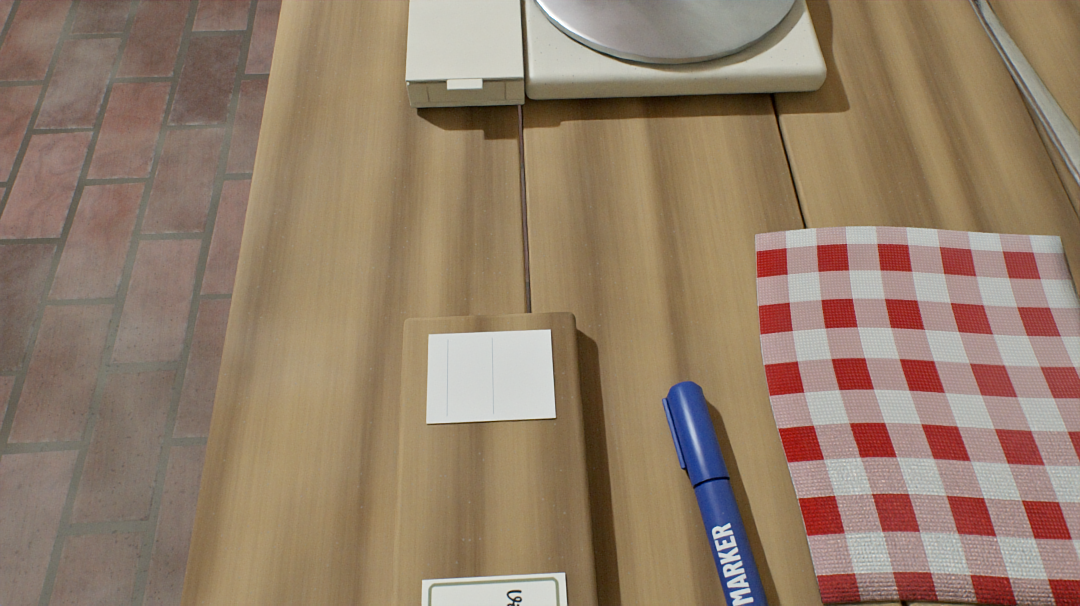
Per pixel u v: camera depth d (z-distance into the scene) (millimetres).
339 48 431
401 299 354
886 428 324
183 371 1206
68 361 1209
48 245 1316
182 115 1459
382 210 378
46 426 1157
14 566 1060
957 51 436
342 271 360
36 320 1246
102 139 1430
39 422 1160
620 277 361
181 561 1065
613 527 304
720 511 294
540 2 413
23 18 1583
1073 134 382
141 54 1537
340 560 297
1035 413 328
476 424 310
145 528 1088
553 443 306
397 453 318
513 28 407
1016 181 391
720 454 307
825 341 344
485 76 390
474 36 404
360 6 448
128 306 1259
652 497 310
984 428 325
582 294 356
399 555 285
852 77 425
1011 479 314
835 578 295
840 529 304
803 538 303
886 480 313
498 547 287
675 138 402
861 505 308
